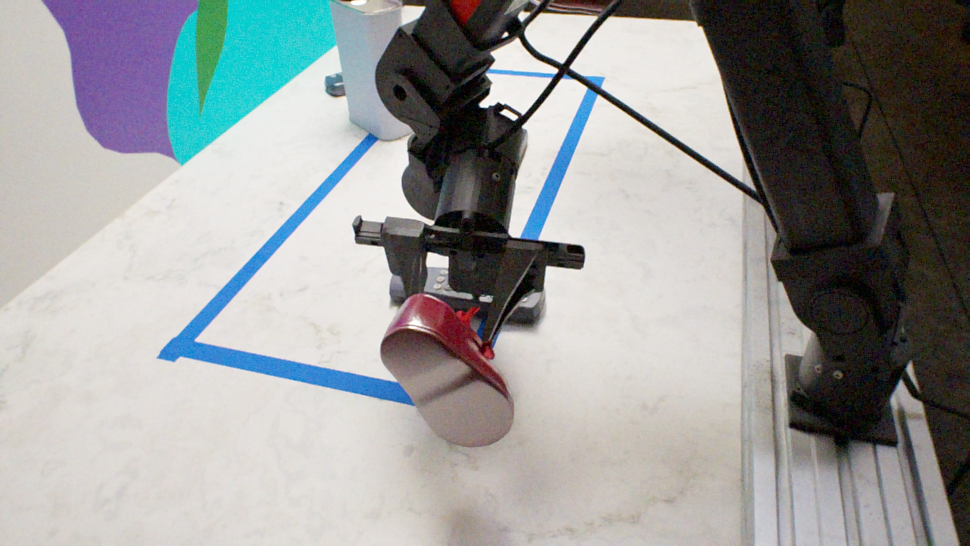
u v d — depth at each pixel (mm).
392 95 523
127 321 663
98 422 563
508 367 594
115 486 513
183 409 571
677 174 840
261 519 486
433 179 547
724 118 955
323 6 1187
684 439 526
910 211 2319
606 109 993
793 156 392
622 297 661
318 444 536
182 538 477
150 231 786
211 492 505
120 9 772
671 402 556
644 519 474
